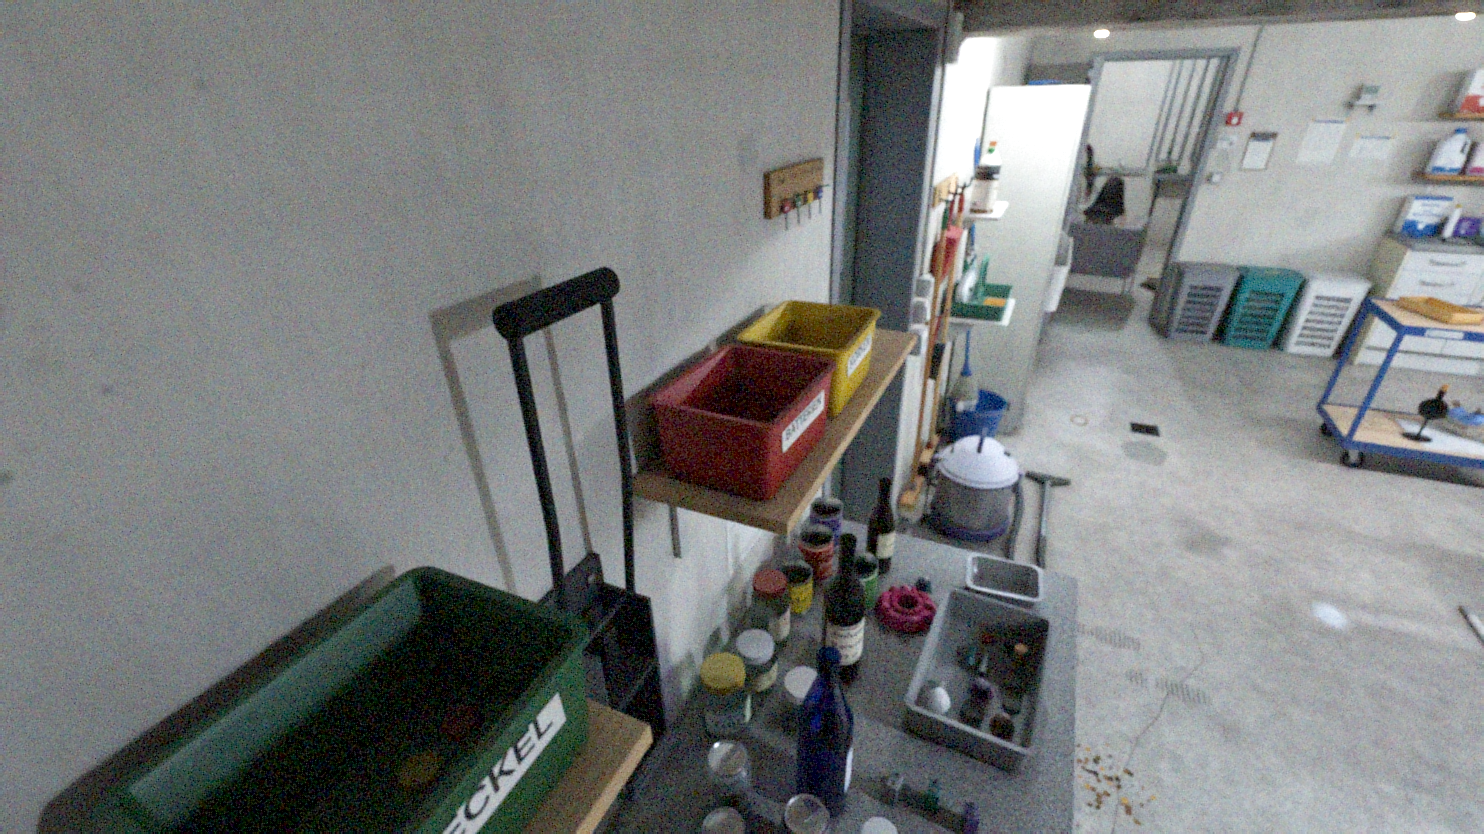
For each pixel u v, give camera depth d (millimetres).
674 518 912
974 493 2720
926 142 2003
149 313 337
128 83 313
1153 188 7878
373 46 415
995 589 1326
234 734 377
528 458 623
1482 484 3227
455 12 464
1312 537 2879
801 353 892
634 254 718
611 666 723
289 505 422
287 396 408
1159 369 4594
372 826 417
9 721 317
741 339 915
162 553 362
